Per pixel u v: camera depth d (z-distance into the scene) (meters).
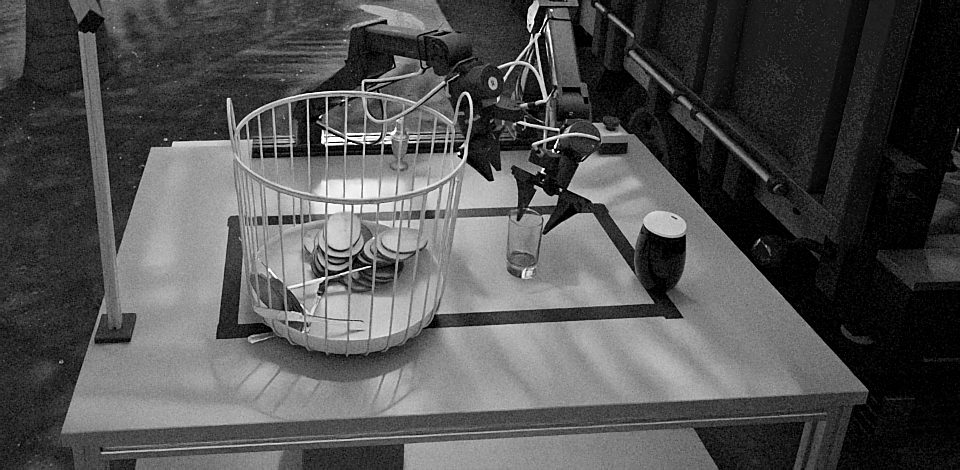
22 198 3.023
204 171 1.845
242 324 1.358
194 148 1.949
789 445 1.975
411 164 1.882
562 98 1.531
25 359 2.233
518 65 4.322
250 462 1.652
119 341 1.313
